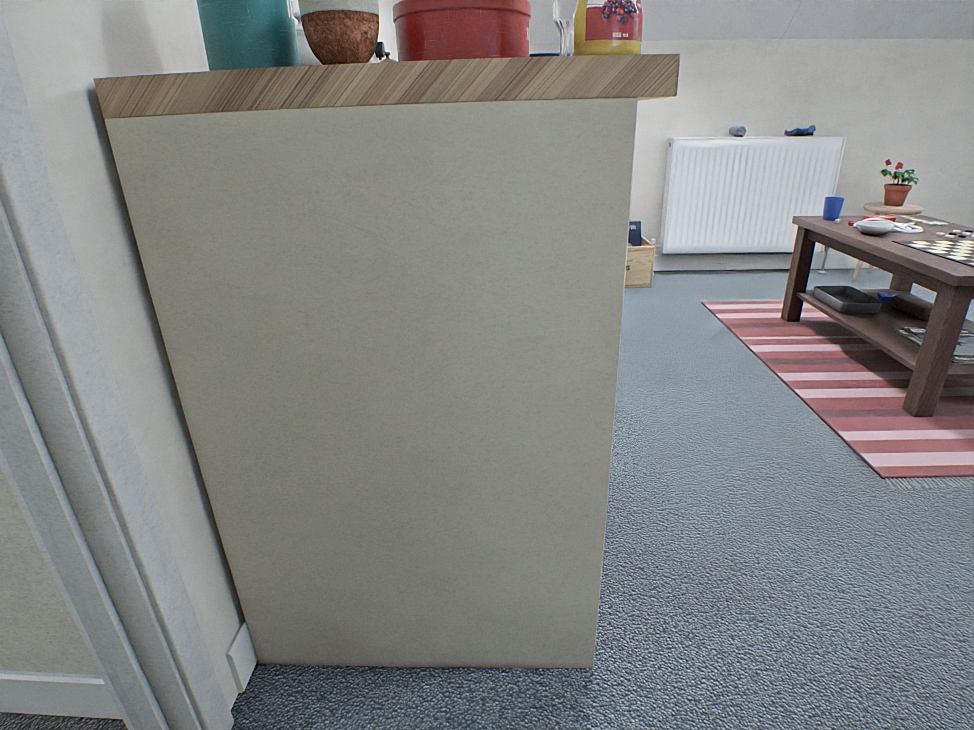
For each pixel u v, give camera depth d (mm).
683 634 985
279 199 625
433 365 705
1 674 829
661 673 916
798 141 2829
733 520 1258
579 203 618
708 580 1098
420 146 598
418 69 567
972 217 3076
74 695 835
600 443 745
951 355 1551
